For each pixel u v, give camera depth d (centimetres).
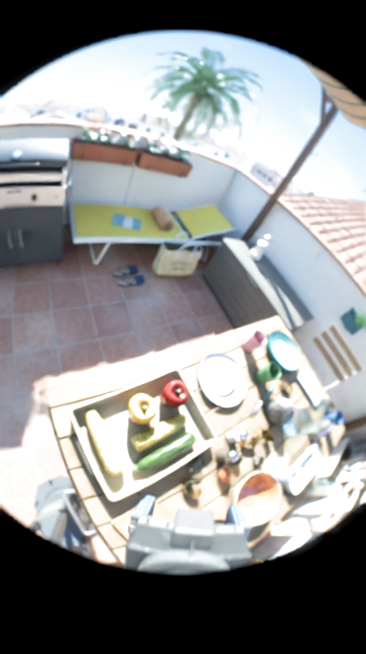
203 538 9.0
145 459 45.7
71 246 183.8
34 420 92.0
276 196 182.3
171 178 207.3
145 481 42.6
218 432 61.2
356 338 145.7
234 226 249.9
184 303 196.9
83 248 188.5
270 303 161.3
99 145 132.5
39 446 84.4
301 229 178.8
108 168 169.0
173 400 54.0
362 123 82.3
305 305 187.1
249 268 179.2
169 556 7.2
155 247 233.9
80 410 49.2
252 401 73.6
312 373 97.6
